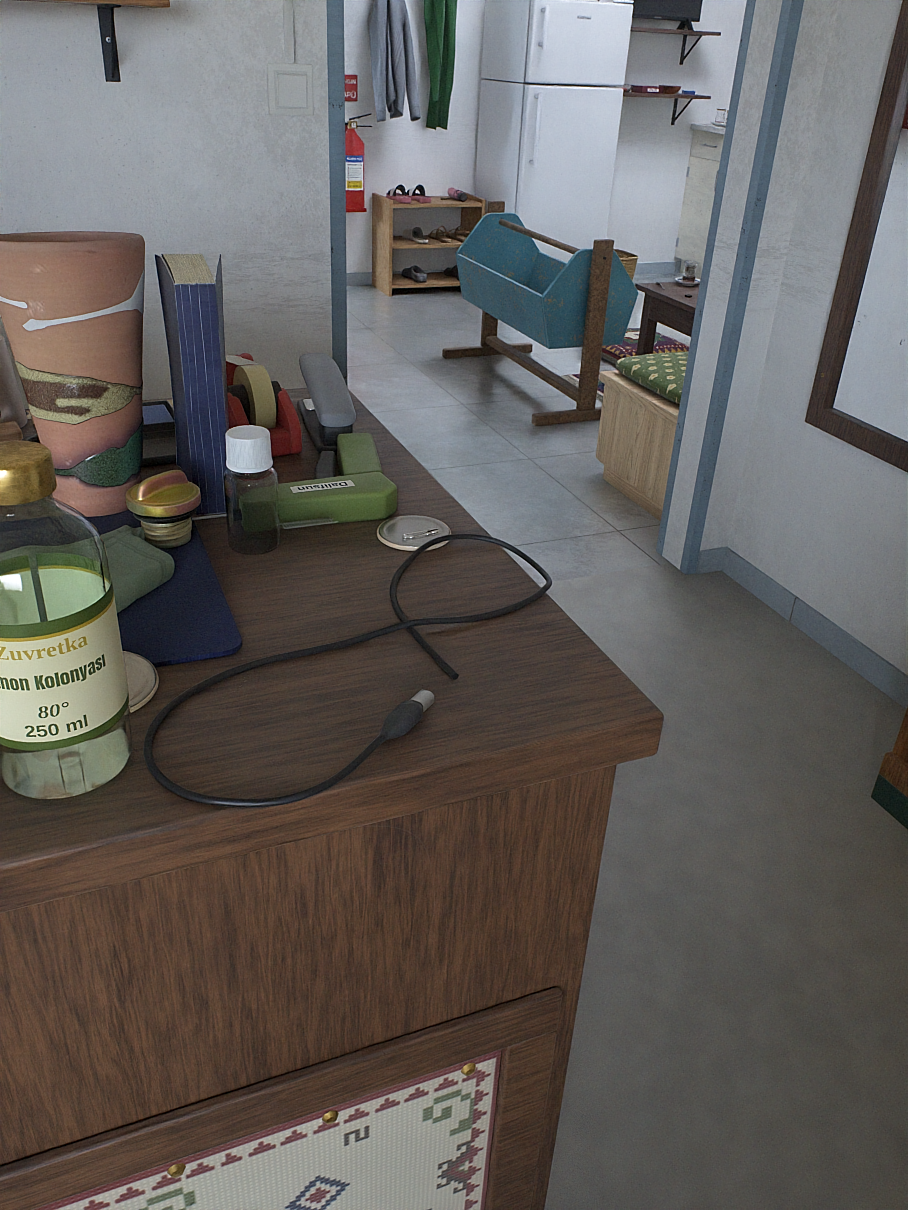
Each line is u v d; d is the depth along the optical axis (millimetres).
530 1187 784
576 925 654
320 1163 672
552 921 642
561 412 3700
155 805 482
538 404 3900
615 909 1619
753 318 2354
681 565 2687
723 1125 1300
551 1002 670
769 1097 1338
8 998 499
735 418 2480
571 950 665
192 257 766
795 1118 1313
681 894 1654
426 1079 672
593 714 565
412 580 695
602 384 4161
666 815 1825
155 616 629
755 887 1676
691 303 3691
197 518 739
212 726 539
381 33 4897
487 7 5116
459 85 5339
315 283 1918
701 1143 1277
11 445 429
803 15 2036
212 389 727
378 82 4991
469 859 582
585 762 562
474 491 3110
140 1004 536
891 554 2145
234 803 481
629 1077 1354
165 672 582
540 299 3521
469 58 5292
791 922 1611
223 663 593
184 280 695
